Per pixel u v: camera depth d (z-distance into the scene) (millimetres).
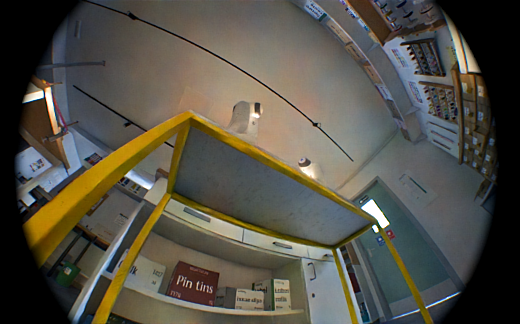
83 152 2472
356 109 1902
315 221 602
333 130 2145
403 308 797
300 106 1960
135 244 293
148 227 352
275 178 456
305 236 687
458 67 253
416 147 1540
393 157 1903
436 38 380
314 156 2449
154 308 359
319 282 628
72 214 68
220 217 551
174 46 1440
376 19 634
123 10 977
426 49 515
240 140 372
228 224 630
